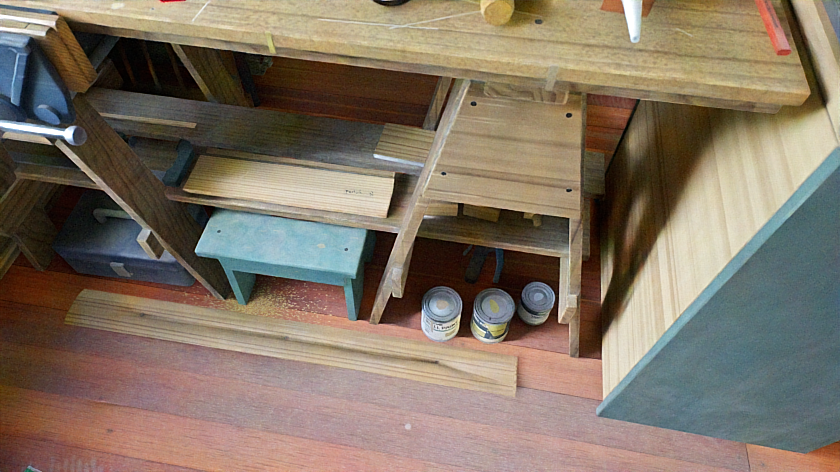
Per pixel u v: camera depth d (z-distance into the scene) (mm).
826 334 712
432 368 1165
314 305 1258
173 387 1150
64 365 1177
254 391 1145
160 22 551
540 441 1091
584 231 1026
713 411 988
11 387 1150
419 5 563
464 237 1018
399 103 1642
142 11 554
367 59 553
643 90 527
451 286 1288
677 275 800
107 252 1202
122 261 1217
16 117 621
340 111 1621
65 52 560
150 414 1118
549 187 732
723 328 744
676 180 861
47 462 1067
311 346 1192
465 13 556
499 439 1093
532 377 1164
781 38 522
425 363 1171
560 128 643
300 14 554
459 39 532
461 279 1299
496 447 1084
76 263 1258
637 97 534
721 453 1081
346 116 1609
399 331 1223
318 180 1069
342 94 1663
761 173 607
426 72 553
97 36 648
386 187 1060
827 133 503
